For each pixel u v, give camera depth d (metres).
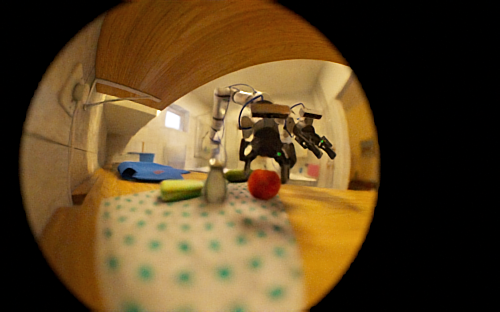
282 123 0.333
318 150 0.129
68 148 0.081
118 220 0.072
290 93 1.169
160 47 0.094
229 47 0.095
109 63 0.086
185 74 0.181
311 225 0.056
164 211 0.110
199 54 0.120
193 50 0.110
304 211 0.088
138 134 1.143
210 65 0.150
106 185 0.175
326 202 0.086
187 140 1.949
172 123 1.846
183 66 0.154
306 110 0.148
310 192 0.158
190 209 0.123
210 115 2.601
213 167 0.137
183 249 0.056
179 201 0.146
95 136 0.292
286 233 0.058
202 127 2.234
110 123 0.573
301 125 0.192
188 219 0.098
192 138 2.067
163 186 0.142
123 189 0.173
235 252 0.052
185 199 0.156
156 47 0.091
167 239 0.064
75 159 0.115
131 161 0.424
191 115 1.969
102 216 0.067
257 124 0.204
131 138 1.071
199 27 0.058
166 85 0.220
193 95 1.955
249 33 0.054
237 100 0.362
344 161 0.363
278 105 0.130
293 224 0.071
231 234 0.073
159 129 1.407
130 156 0.451
